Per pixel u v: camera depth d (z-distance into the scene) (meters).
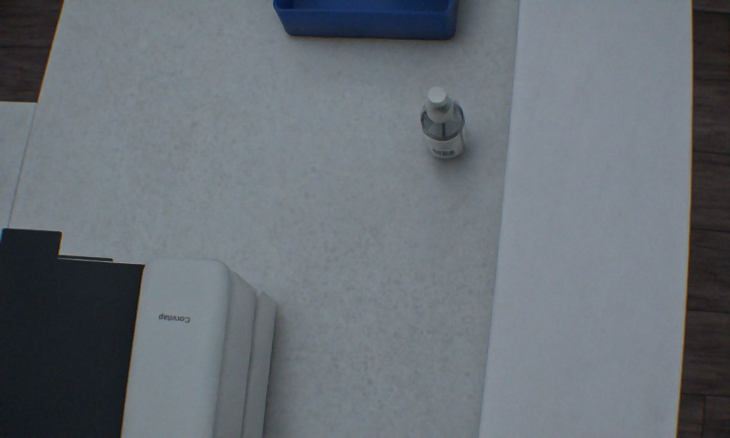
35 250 0.804
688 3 0.687
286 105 0.954
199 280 0.741
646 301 0.632
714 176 1.771
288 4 0.970
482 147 0.909
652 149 0.661
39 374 0.771
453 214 0.895
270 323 0.869
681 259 0.636
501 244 0.660
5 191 0.981
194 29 0.996
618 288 0.638
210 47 0.987
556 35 0.696
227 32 0.989
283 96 0.957
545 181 0.667
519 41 0.700
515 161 0.674
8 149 0.995
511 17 0.942
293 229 0.916
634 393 0.617
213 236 0.928
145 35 1.005
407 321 0.874
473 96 0.925
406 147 0.921
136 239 0.940
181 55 0.990
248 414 0.814
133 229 0.944
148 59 0.996
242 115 0.959
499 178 0.898
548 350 0.634
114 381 0.759
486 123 0.915
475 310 0.867
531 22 0.702
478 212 0.892
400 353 0.867
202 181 0.946
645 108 0.670
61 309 0.784
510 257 0.656
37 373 0.772
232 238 0.924
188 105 0.972
